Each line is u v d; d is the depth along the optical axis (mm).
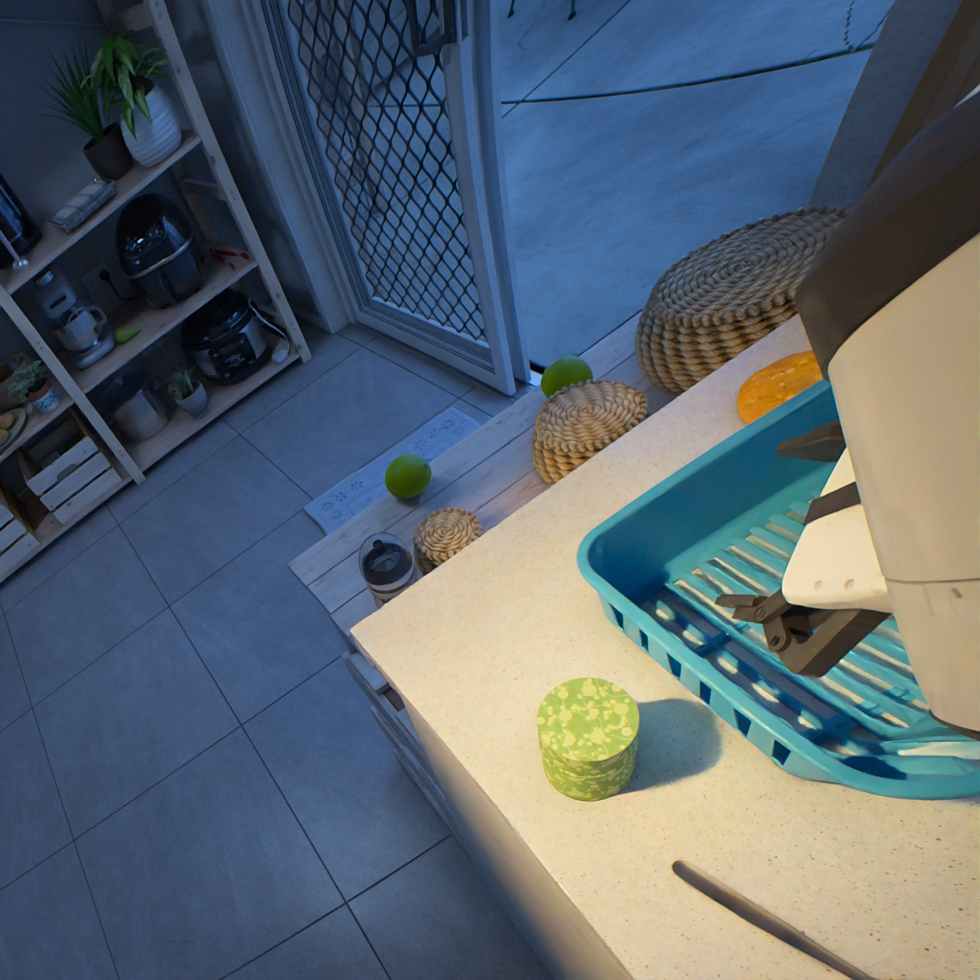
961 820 433
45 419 2496
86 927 1859
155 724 2096
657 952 479
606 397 802
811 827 466
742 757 509
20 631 2715
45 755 2283
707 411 672
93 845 1989
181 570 2390
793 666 341
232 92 2017
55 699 2397
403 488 975
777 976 437
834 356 173
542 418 845
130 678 2253
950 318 147
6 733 2446
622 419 778
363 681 1218
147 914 1781
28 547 2853
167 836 1872
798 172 1851
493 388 2051
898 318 155
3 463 3067
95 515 2857
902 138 805
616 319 1927
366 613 952
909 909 424
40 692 2459
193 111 1944
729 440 551
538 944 1116
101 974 1761
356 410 2340
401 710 1132
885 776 428
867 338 162
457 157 1512
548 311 2093
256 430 2580
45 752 2291
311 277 2464
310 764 1751
